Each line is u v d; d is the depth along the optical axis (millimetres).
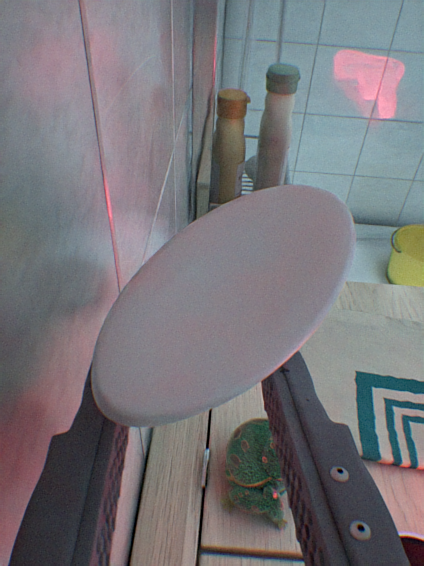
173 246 71
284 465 108
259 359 68
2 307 105
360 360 432
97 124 170
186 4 392
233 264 73
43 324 130
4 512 113
